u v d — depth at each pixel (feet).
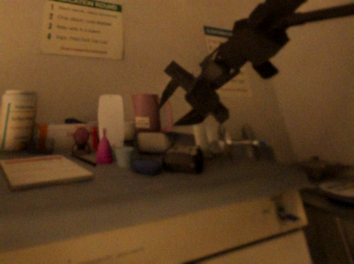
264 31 1.233
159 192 1.214
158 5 4.454
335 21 4.114
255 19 1.239
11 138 2.184
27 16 3.338
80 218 1.027
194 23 4.651
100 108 2.067
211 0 5.158
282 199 1.539
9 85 2.894
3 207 1.000
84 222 1.027
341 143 3.785
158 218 1.162
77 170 1.466
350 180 3.211
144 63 3.809
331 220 3.742
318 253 3.691
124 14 4.045
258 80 4.733
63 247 0.999
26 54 3.124
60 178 1.307
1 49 3.024
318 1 4.392
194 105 1.315
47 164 1.611
